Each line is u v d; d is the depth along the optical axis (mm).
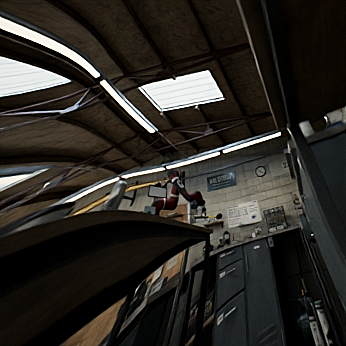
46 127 4436
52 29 3188
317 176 521
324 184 498
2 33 3214
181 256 4179
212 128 5207
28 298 1146
